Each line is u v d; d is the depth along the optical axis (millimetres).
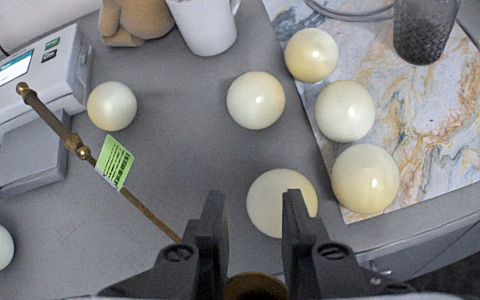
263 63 441
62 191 409
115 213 375
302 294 98
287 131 379
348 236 305
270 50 451
